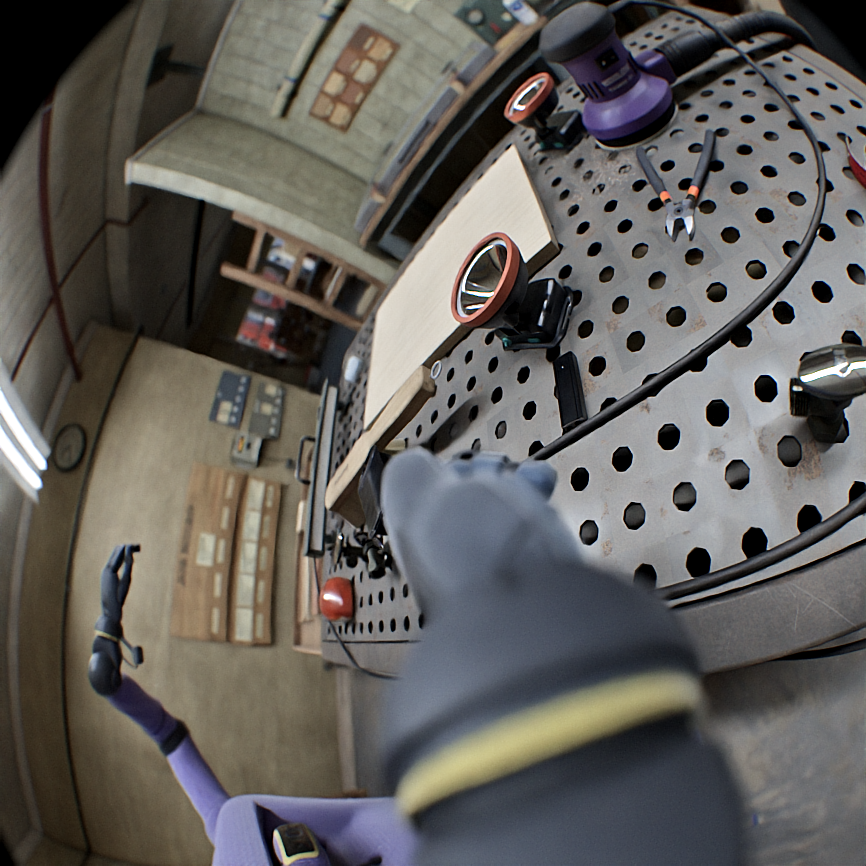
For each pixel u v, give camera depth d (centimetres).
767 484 14.3
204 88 68.0
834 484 10.6
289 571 248.4
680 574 18.2
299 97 105.5
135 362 174.1
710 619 16.0
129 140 59.4
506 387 34.2
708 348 17.5
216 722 170.8
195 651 176.4
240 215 116.3
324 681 242.2
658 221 21.2
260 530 234.5
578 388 25.7
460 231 45.8
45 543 95.5
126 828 81.8
